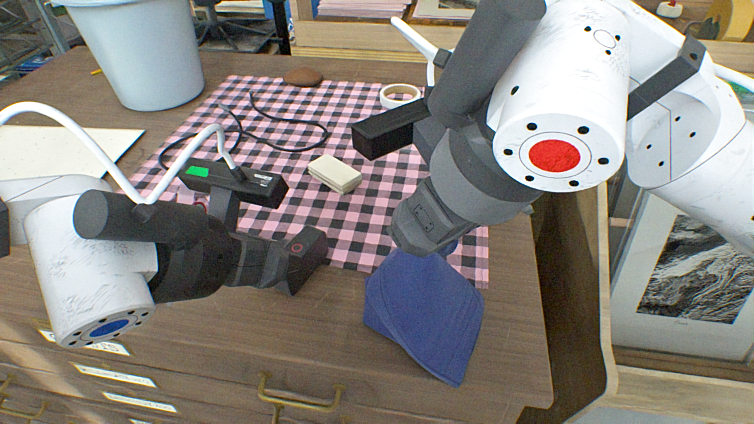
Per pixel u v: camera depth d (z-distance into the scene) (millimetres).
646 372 683
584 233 841
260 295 603
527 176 242
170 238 334
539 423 1005
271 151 867
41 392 886
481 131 283
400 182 784
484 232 685
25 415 902
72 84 1123
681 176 242
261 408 699
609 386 668
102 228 276
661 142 269
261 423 750
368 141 359
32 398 915
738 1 1049
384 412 622
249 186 434
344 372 526
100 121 974
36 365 761
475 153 283
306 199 754
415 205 378
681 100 264
